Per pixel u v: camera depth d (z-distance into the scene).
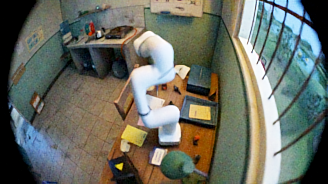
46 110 1.637
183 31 1.689
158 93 1.000
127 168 0.533
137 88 0.463
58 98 1.875
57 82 2.202
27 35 0.740
